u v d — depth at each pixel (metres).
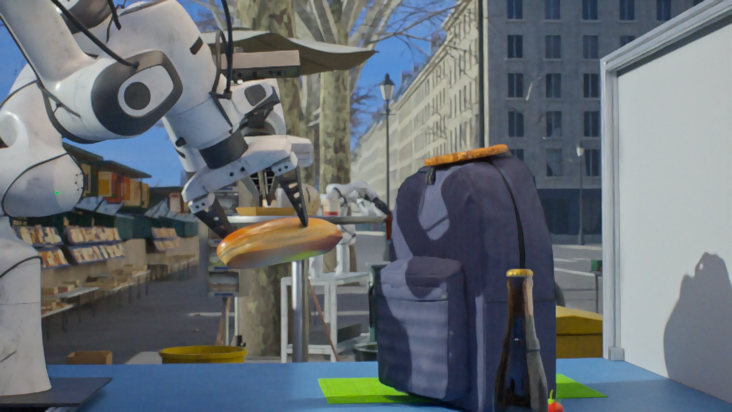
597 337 4.774
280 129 1.618
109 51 1.184
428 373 1.718
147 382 2.081
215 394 1.926
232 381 2.092
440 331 1.706
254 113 1.504
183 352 4.780
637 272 2.278
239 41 7.480
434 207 1.793
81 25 1.146
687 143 1.978
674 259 2.051
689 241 1.971
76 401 1.675
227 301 6.124
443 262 1.749
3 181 1.748
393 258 1.937
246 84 1.395
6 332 1.749
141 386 2.027
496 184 1.733
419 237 1.834
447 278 1.703
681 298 2.013
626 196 2.353
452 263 1.733
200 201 1.419
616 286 2.401
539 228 1.732
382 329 1.860
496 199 1.717
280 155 1.387
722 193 1.814
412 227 1.856
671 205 2.066
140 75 1.278
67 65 1.359
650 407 1.751
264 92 1.405
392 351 1.815
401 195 1.906
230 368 2.289
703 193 1.901
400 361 1.789
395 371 1.807
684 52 1.990
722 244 1.815
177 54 1.318
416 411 1.735
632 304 2.313
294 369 2.268
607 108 2.407
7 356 1.742
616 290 2.401
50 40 1.341
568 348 4.767
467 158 1.762
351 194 8.738
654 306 2.168
